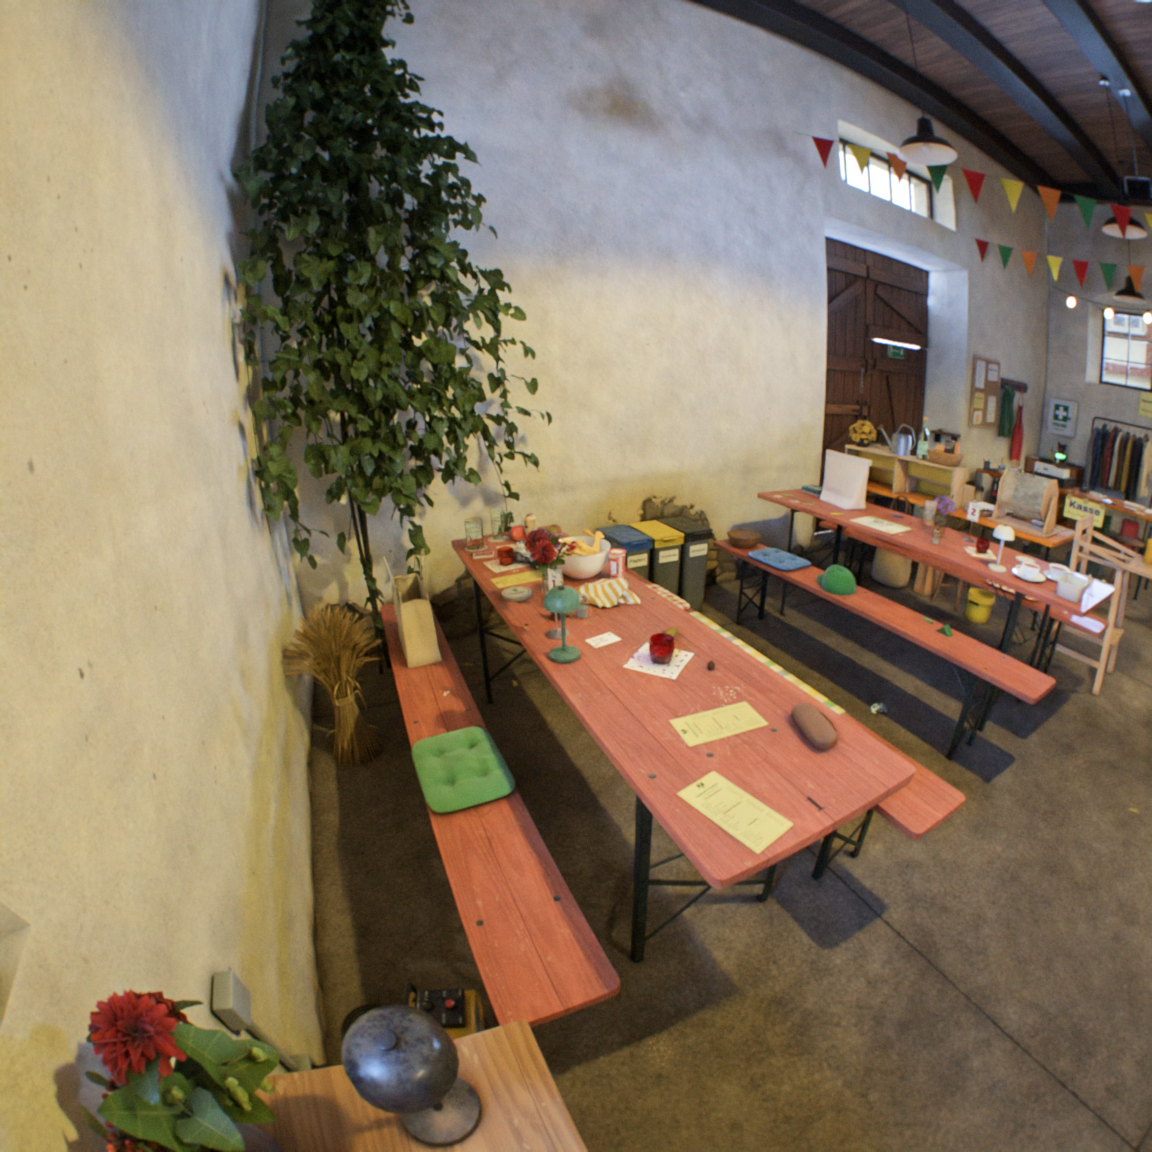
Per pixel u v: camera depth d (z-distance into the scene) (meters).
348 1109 0.400
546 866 1.201
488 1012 1.230
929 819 1.219
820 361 3.841
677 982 1.310
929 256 4.132
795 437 3.975
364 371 2.064
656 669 1.481
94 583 0.646
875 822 1.810
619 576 2.099
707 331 3.382
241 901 0.926
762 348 3.594
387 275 2.181
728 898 1.580
